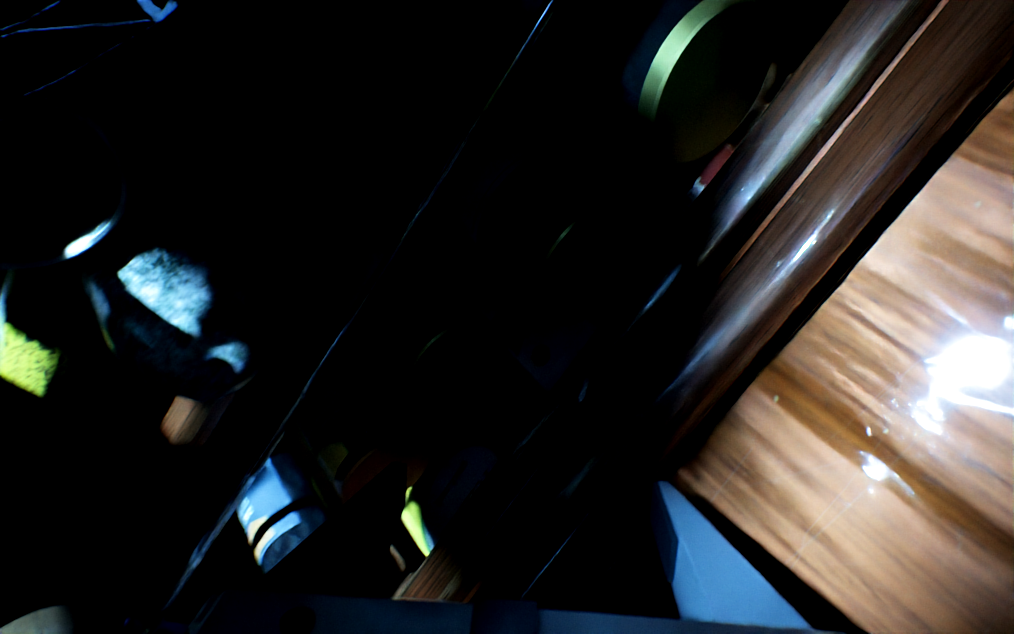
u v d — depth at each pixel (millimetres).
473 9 413
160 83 347
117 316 298
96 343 413
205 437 450
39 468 443
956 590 200
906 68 207
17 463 431
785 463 234
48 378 367
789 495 231
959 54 199
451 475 560
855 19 219
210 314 295
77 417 436
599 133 521
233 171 398
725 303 227
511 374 655
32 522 418
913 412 214
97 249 318
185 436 435
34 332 352
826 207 213
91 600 476
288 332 480
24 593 381
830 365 231
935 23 205
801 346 238
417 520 577
